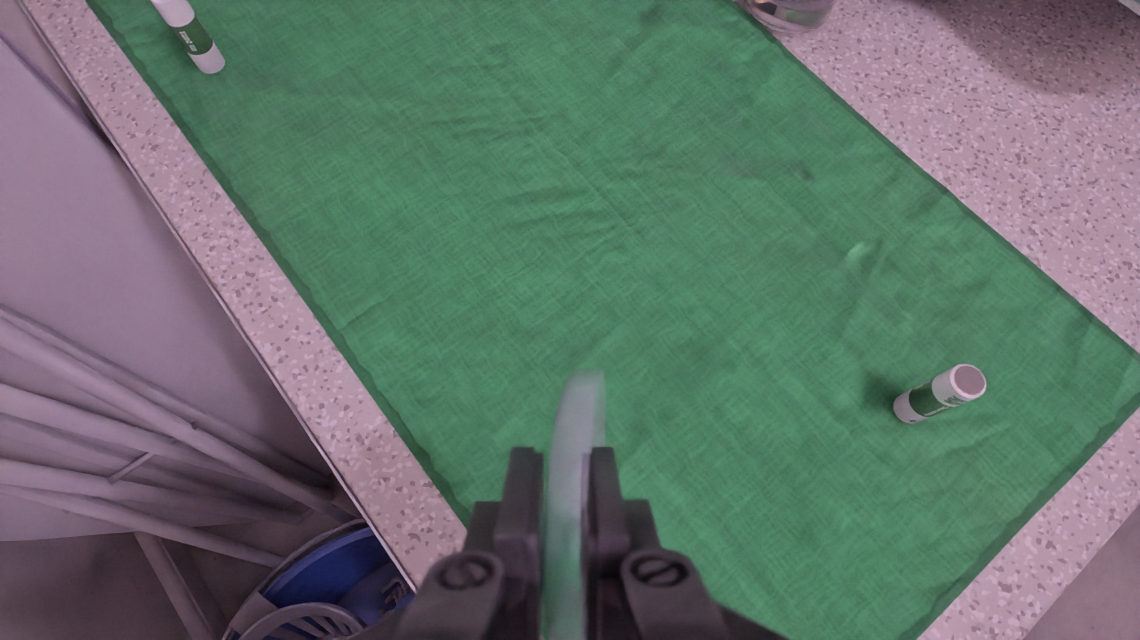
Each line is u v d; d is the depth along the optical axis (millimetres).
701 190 346
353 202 334
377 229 329
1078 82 386
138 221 521
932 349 319
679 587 96
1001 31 398
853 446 300
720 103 368
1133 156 368
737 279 328
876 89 378
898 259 336
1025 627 276
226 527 1120
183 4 320
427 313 314
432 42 374
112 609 853
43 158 439
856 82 379
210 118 349
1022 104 379
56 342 540
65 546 853
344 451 290
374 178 340
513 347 310
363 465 288
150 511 844
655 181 347
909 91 378
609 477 127
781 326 319
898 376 313
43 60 437
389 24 378
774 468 294
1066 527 292
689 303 322
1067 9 408
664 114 362
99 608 831
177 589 1003
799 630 270
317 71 362
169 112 349
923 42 392
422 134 351
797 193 348
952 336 322
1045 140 370
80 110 445
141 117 348
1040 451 303
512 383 304
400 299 316
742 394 306
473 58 372
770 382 309
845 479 294
